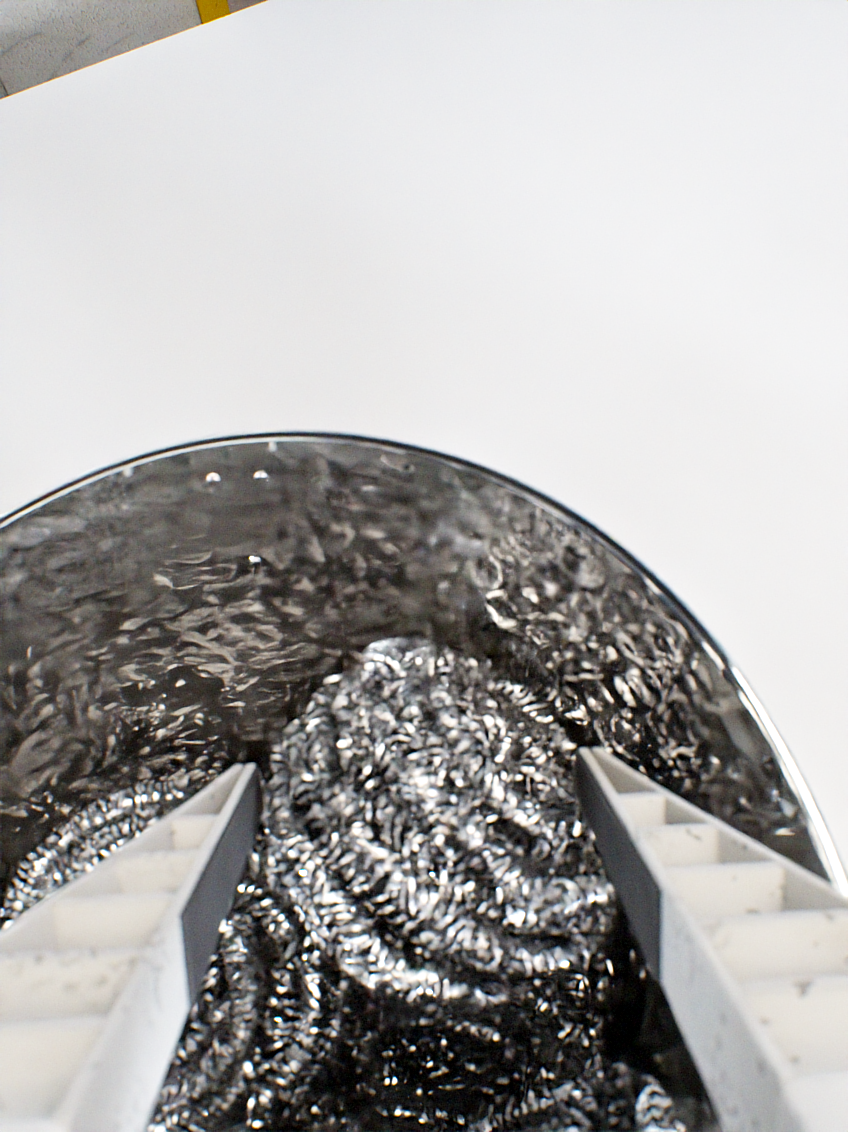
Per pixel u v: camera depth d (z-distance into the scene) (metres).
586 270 0.455
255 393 0.424
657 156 0.504
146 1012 0.104
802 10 0.581
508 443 0.396
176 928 0.118
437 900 0.155
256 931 0.181
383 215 0.492
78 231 0.504
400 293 0.455
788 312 0.428
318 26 0.614
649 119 0.525
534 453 0.391
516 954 0.162
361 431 0.406
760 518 0.364
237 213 0.503
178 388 0.429
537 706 0.203
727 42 0.566
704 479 0.377
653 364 0.416
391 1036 0.225
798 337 0.419
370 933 0.155
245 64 0.593
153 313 0.461
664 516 0.368
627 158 0.505
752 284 0.441
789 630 0.335
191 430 0.413
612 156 0.507
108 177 0.532
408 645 0.194
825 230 0.459
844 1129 0.076
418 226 0.484
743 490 0.372
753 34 0.569
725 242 0.459
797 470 0.376
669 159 0.502
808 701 0.320
